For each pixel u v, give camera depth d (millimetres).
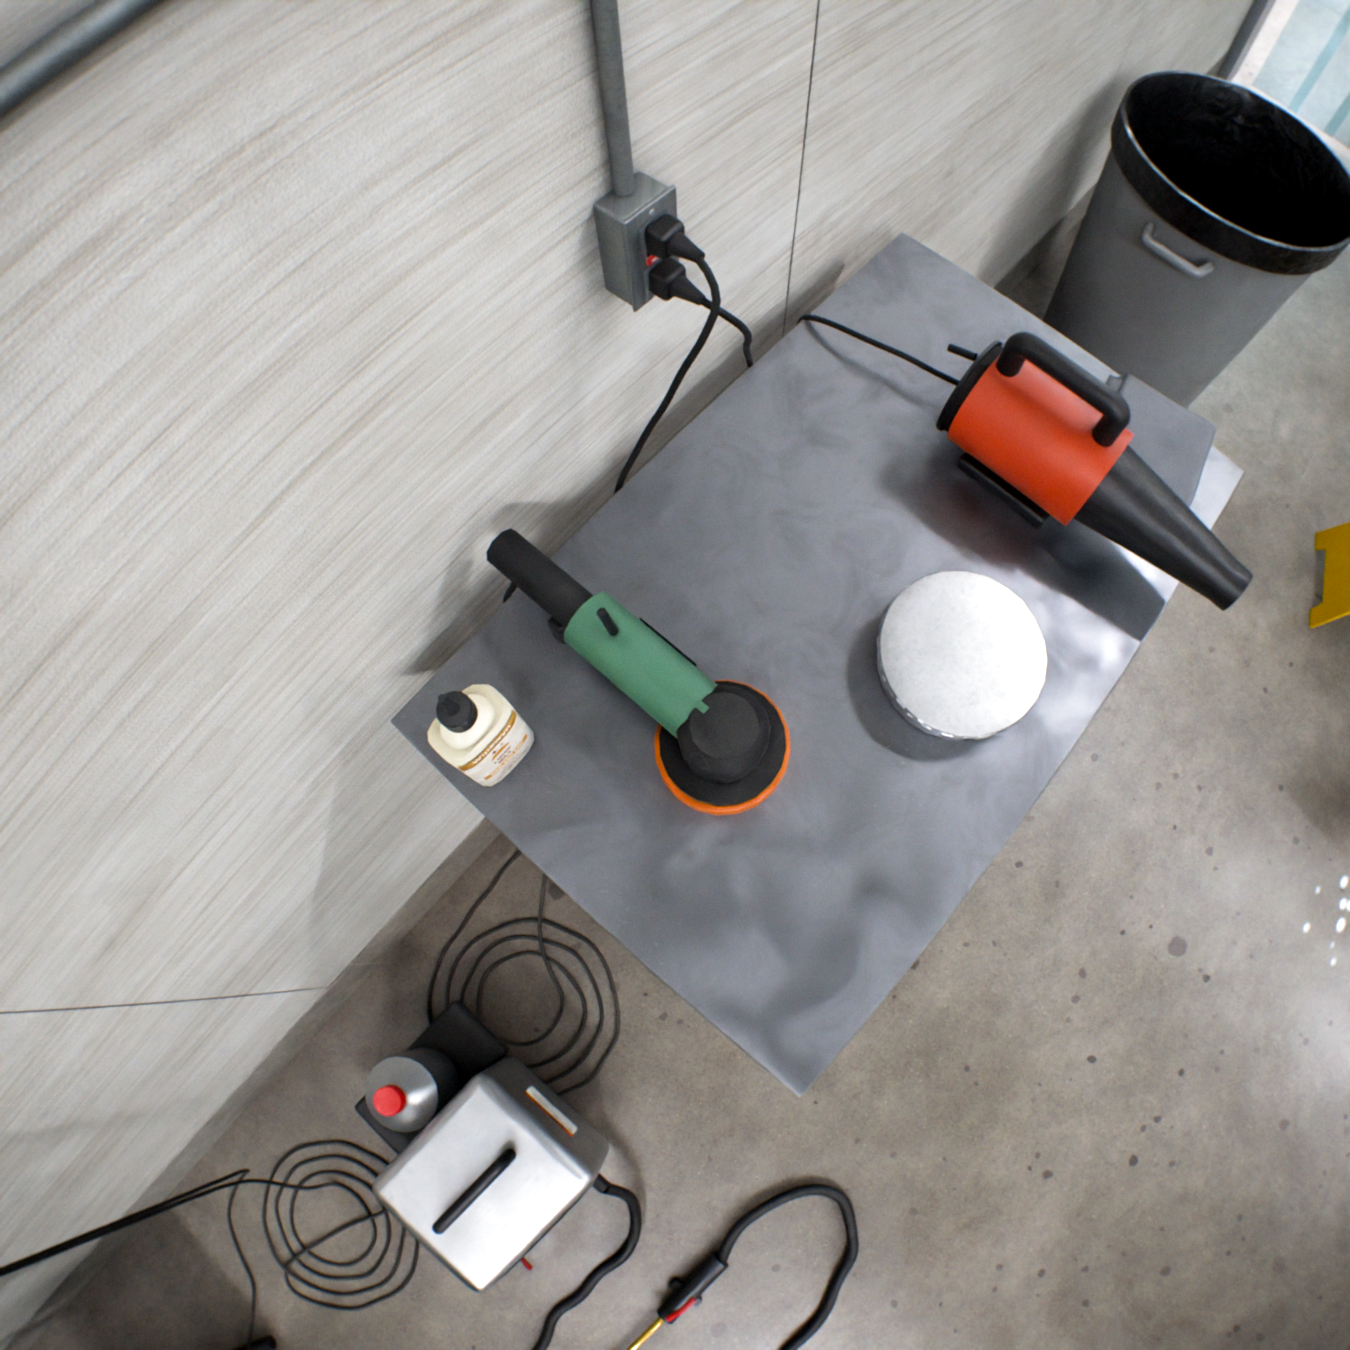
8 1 229
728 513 900
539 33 462
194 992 969
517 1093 1255
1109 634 851
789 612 863
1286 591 1777
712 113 658
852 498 904
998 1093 1461
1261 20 2154
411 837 1266
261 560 608
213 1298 1327
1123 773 1652
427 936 1575
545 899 1597
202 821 759
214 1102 1291
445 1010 1439
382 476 665
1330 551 1754
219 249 403
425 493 730
